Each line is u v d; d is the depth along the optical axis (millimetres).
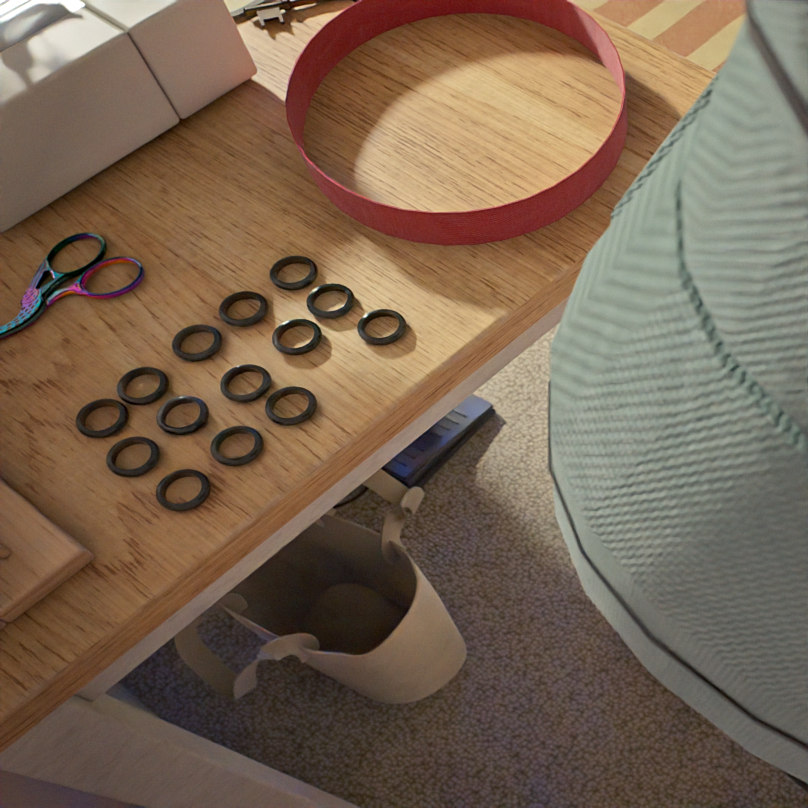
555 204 605
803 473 195
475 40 688
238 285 597
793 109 146
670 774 1186
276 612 1241
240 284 598
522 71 675
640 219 244
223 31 628
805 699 235
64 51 577
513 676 1239
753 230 178
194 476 539
